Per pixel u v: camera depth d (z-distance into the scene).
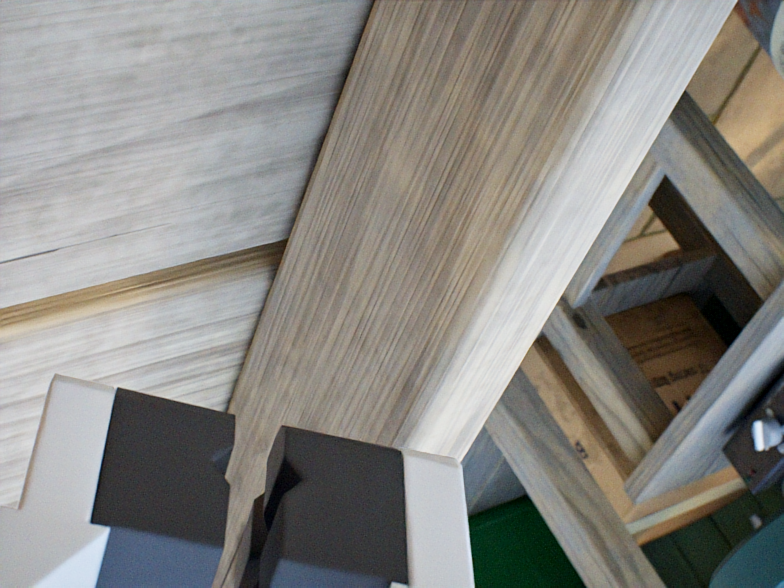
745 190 1.580
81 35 0.208
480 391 0.247
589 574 1.806
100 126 0.226
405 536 0.109
